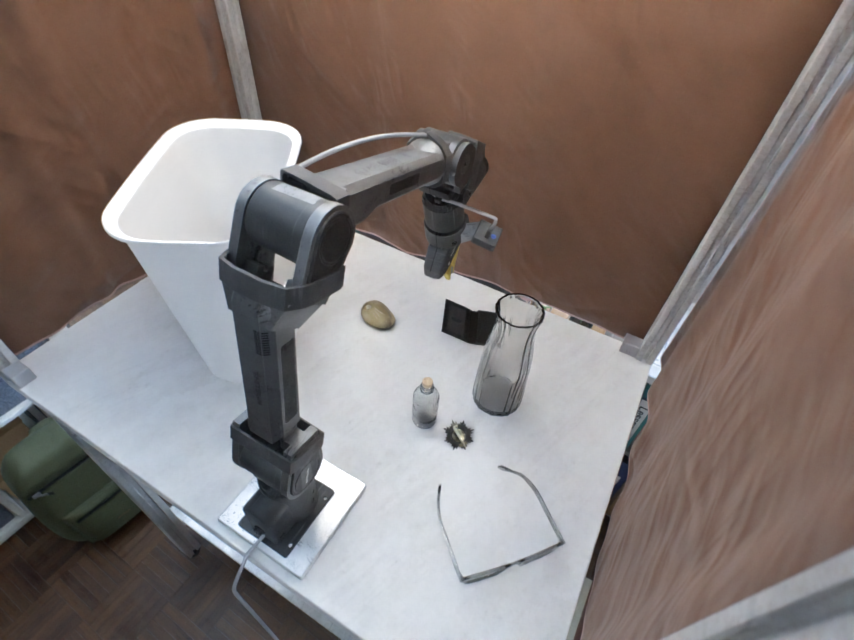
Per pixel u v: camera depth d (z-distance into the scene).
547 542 0.634
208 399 0.757
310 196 0.389
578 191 0.760
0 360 0.743
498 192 0.834
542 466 0.708
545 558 0.620
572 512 0.663
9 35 0.624
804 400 0.297
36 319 0.794
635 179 0.705
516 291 0.949
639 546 0.490
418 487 0.676
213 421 0.731
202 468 0.679
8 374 0.738
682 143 0.641
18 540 1.424
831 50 0.485
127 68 0.762
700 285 0.710
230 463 0.686
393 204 0.970
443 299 0.939
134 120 0.801
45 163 0.719
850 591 0.132
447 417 0.757
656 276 0.777
